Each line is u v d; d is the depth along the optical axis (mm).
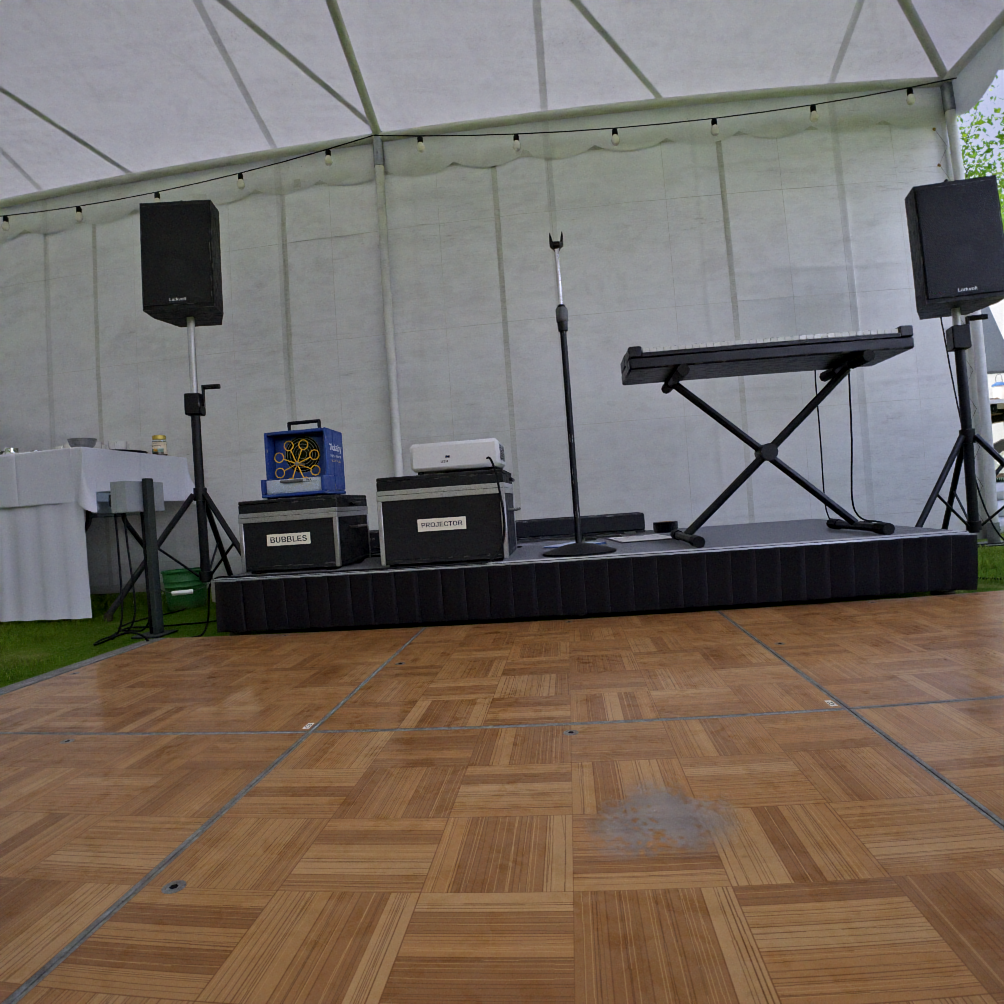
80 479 2579
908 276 3117
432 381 3349
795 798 723
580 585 1936
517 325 3303
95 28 2690
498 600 1965
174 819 774
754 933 501
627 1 2719
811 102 3149
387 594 1995
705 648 1462
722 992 441
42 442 3577
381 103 3182
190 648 1876
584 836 682
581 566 1932
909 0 2666
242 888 617
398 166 3360
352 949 519
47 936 541
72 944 531
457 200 3337
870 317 3134
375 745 1000
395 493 2042
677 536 2281
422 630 1938
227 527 2786
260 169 3434
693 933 509
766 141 3181
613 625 1806
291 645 1834
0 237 3603
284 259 3428
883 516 3132
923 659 1217
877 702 1009
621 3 2728
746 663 1309
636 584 1925
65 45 2746
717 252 3209
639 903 557
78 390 3556
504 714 1109
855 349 1992
